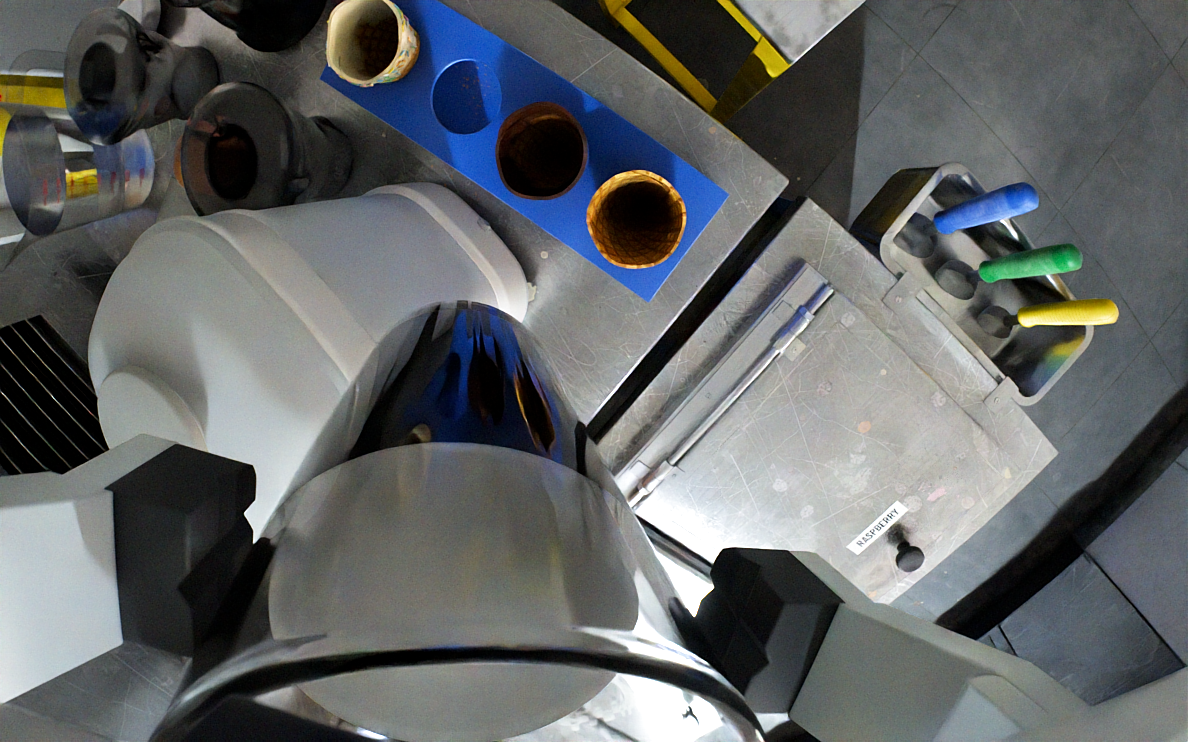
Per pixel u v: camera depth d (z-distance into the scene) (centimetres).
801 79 117.1
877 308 46.7
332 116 46.0
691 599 56.7
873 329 44.4
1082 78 105.1
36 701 23.6
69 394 42.0
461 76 43.4
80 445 38.9
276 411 19.5
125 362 19.1
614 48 41.8
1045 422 138.2
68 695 25.6
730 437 49.3
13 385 37.5
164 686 31.3
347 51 32.7
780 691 5.8
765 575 6.2
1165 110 102.9
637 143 34.5
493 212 47.7
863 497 50.1
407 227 35.5
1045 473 143.8
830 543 52.3
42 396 39.5
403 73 34.4
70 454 38.0
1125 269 119.6
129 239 53.2
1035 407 137.1
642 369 69.4
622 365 51.4
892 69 113.1
